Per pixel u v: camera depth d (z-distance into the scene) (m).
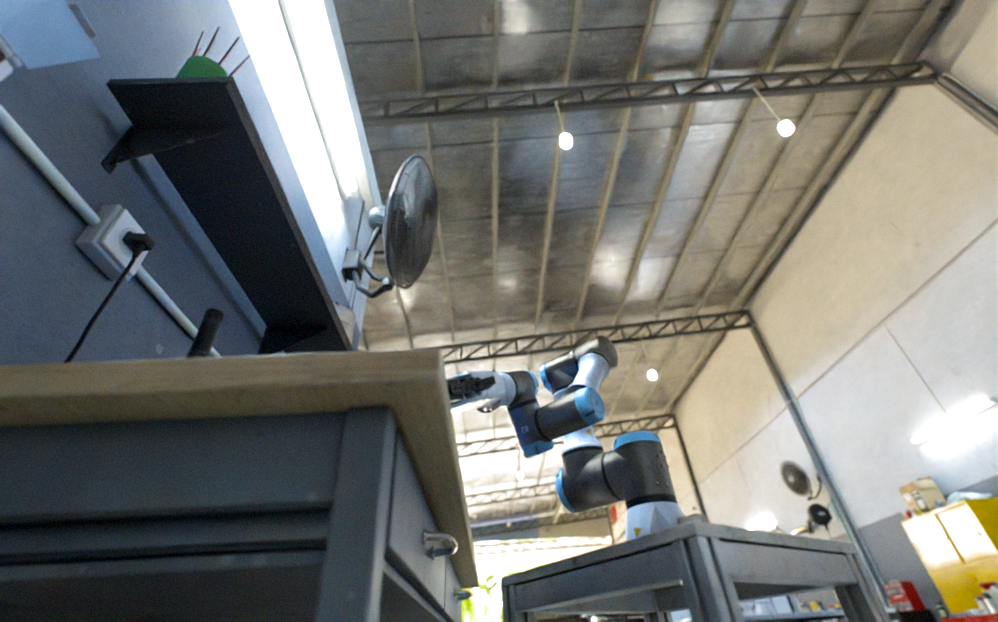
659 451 0.832
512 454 15.202
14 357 0.638
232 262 1.166
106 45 0.818
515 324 9.392
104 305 0.723
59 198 0.715
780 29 5.430
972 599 5.074
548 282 8.489
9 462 0.456
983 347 5.300
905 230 6.215
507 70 5.354
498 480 17.122
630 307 9.497
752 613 6.187
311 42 1.691
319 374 0.451
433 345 9.567
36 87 0.684
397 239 1.975
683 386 12.580
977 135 5.284
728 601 0.501
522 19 4.952
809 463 8.221
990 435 5.259
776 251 8.725
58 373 0.452
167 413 0.475
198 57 0.901
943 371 5.770
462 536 0.980
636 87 5.520
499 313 9.022
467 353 9.992
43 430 0.476
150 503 0.432
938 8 5.360
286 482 0.444
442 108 5.602
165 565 0.430
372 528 0.410
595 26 5.112
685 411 13.216
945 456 5.783
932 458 5.952
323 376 0.450
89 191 0.771
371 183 2.585
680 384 12.673
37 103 0.685
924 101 5.890
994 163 5.121
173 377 0.449
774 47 5.591
